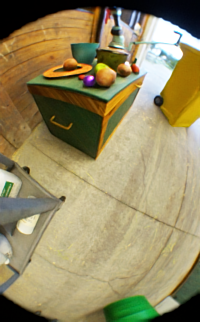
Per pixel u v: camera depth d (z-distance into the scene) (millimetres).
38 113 727
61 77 276
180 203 728
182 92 654
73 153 758
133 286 393
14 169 474
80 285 383
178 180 806
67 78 273
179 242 584
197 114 801
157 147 891
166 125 1053
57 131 639
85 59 315
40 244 494
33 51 192
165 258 522
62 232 561
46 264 430
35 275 341
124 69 276
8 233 329
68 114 400
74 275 429
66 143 780
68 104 336
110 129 607
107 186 708
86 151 685
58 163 719
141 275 455
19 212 147
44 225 380
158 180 774
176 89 711
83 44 203
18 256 284
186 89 565
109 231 604
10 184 352
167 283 346
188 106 667
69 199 646
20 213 151
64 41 266
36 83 259
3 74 167
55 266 439
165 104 1023
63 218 597
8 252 240
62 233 558
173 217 676
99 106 276
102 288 384
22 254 301
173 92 784
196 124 1387
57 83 254
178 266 454
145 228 630
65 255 497
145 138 904
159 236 610
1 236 284
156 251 557
